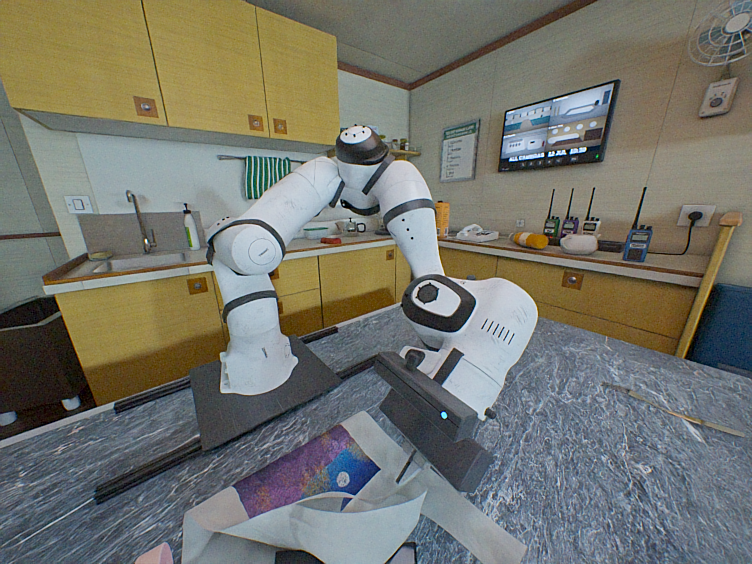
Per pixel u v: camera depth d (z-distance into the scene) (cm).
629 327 95.2
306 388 60.1
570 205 128.9
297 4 123.0
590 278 101.9
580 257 101.7
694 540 34.5
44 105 88.8
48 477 44.1
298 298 137.8
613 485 41.2
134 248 134.3
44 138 110.0
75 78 91.4
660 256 106.7
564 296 110.2
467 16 133.3
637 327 93.4
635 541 34.5
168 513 38.6
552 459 45.5
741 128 94.6
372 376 67.8
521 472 43.5
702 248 106.6
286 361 64.3
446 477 27.4
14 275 183.0
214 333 117.3
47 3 84.7
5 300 183.2
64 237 119.6
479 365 31.1
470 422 24.1
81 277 87.2
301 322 142.0
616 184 123.8
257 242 45.6
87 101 94.2
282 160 160.2
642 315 91.8
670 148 108.7
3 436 133.9
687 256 105.8
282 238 51.5
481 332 32.6
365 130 54.5
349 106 185.5
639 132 114.9
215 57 112.2
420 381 27.7
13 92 84.7
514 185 160.7
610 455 46.0
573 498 39.6
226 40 113.1
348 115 186.5
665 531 35.5
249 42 118.0
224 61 114.3
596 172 128.8
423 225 50.3
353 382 65.7
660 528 35.8
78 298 89.2
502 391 61.7
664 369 68.4
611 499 39.3
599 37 119.6
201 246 151.3
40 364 136.2
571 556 33.2
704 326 105.0
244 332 55.7
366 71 186.5
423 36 149.0
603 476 42.6
